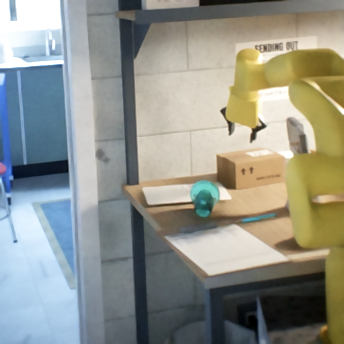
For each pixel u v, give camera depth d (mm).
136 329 2505
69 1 2297
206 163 2523
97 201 2428
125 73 2356
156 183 2437
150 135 2452
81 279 2523
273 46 2517
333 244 1580
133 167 2414
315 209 1571
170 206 2196
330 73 1779
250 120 2186
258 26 2494
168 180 2465
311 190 1578
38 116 5718
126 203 2467
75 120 2362
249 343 2413
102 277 2485
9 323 3430
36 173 5848
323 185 1583
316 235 1558
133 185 2425
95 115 2390
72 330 3329
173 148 2481
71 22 2309
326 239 1565
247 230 1965
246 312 2596
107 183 2438
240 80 2040
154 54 2411
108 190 2443
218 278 1713
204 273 1704
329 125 1612
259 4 2184
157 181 2459
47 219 4802
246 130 2543
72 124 2433
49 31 5918
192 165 2510
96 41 2352
